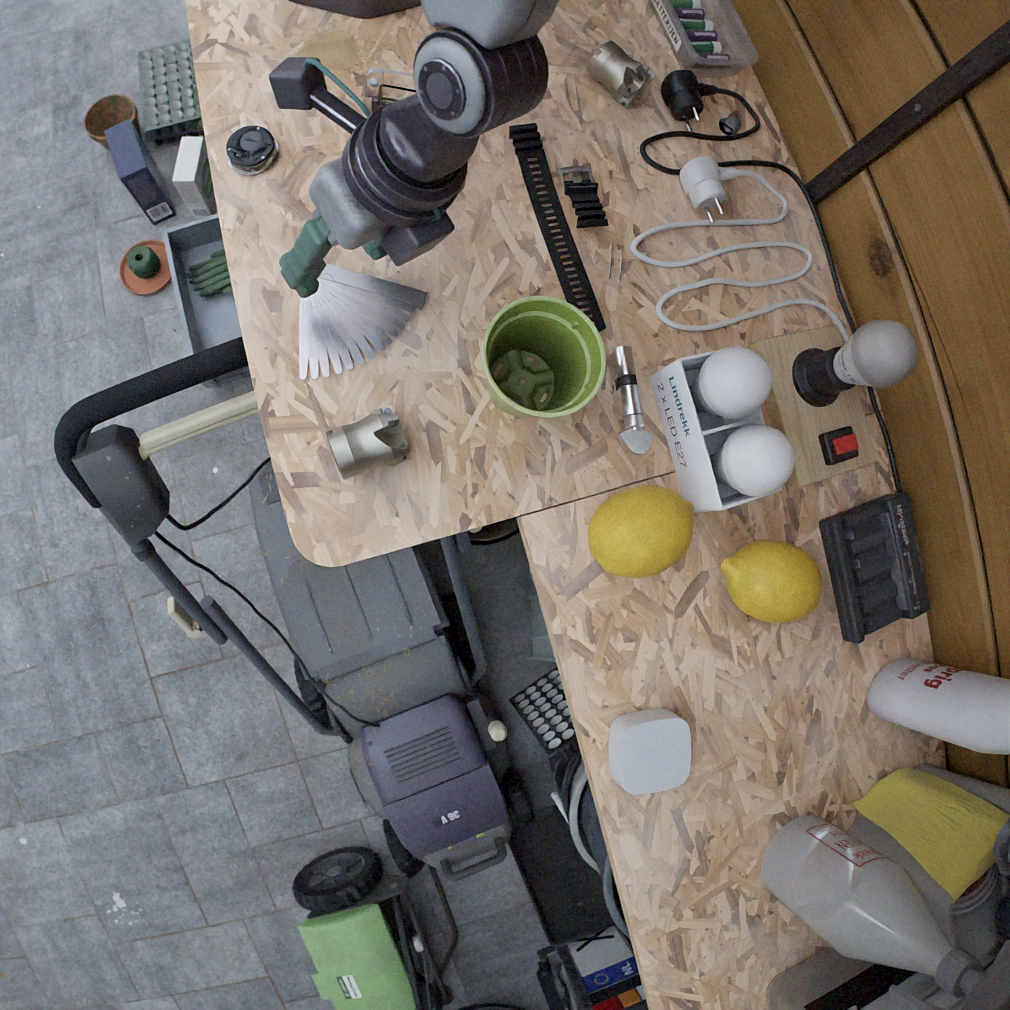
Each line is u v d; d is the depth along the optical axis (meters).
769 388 0.430
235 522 1.371
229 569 1.363
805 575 0.462
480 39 0.197
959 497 0.509
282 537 1.077
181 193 1.255
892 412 0.571
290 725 1.365
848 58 0.463
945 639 0.561
